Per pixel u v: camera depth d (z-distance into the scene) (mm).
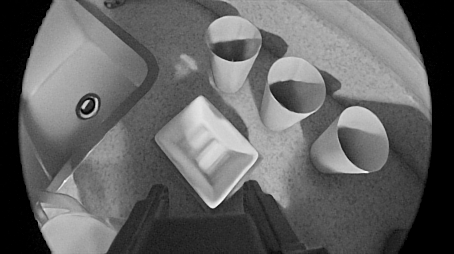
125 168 261
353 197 266
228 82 274
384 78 230
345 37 240
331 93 317
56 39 466
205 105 252
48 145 435
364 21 226
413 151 263
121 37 338
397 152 292
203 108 257
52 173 413
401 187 275
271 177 270
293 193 264
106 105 484
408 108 228
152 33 347
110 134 276
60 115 466
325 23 246
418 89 226
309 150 287
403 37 206
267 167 274
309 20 253
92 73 515
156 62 323
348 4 226
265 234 87
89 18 392
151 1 378
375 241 244
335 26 246
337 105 318
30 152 401
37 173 374
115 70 523
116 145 271
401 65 228
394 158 292
